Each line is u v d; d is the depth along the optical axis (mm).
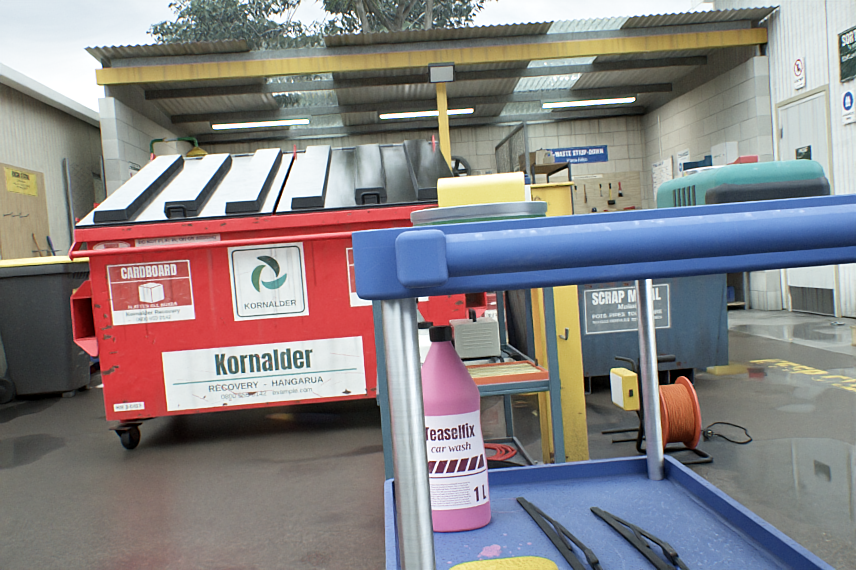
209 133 11826
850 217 534
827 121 7688
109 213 4075
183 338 4144
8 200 7028
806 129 8075
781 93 8524
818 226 531
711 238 528
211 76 8380
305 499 3128
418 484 619
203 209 4191
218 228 4061
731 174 685
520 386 2203
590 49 8605
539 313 3178
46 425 5175
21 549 2820
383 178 4466
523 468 1325
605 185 12279
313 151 5257
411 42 8515
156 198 4469
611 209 12297
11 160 7233
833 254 613
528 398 4830
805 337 6576
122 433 4235
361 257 598
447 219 668
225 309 4144
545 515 1151
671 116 11158
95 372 7828
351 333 4197
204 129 11596
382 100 10786
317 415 4796
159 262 4100
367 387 4229
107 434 4722
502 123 12310
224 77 8393
